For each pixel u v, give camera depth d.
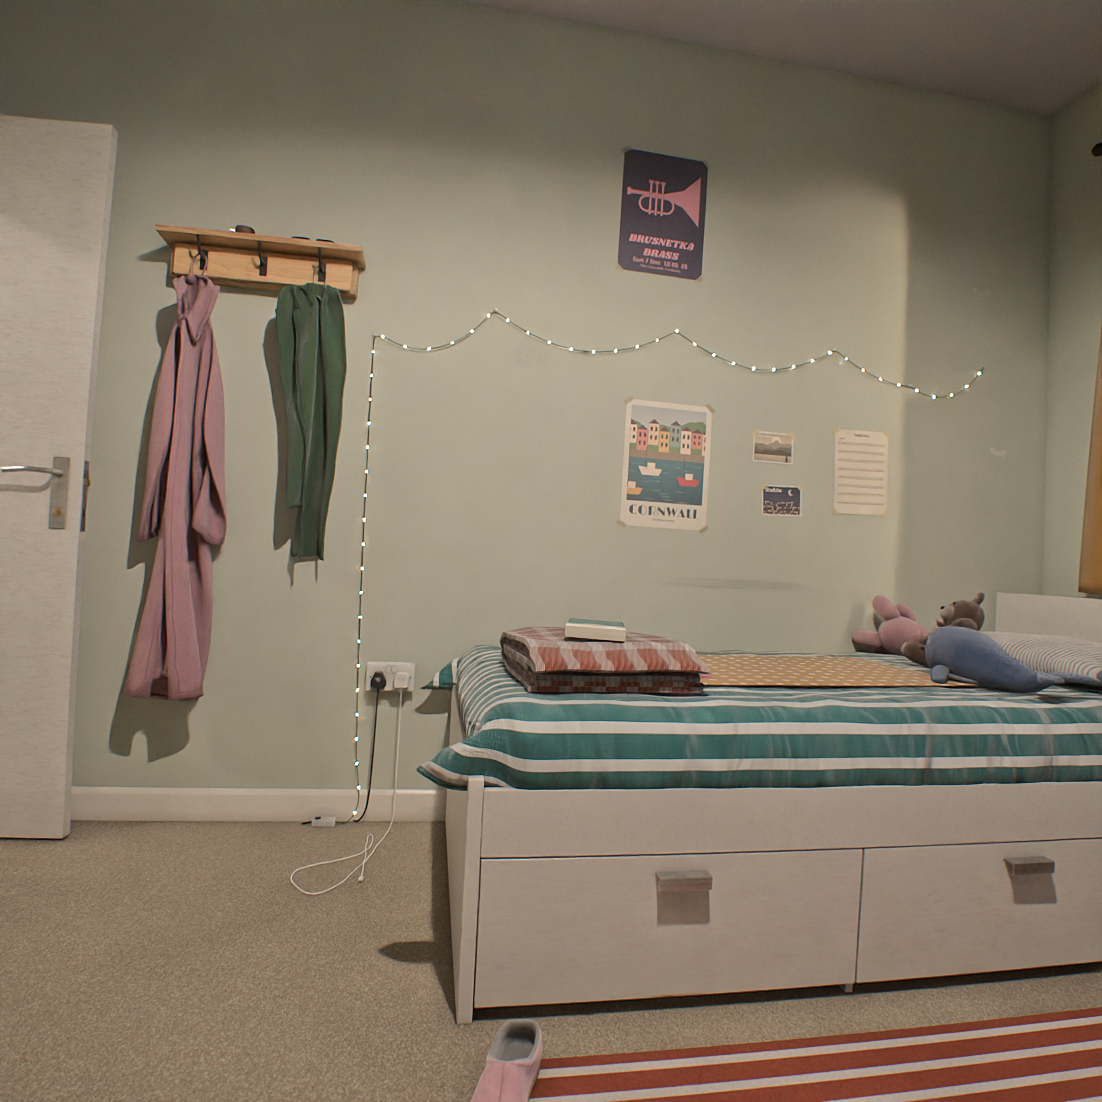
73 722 1.865
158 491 1.946
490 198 2.219
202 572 1.995
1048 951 1.405
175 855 1.796
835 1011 1.286
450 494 2.185
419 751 2.158
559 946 1.234
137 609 2.027
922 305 2.476
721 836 1.287
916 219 2.477
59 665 1.836
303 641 2.105
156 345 2.045
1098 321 2.361
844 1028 1.236
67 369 1.850
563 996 1.234
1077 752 1.423
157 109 2.053
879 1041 1.195
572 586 2.246
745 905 1.294
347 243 2.142
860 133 2.445
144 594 2.031
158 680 1.945
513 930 1.220
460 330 2.197
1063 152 2.521
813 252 2.406
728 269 2.352
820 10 2.164
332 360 2.018
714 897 1.284
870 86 2.455
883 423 2.442
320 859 1.831
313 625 2.111
